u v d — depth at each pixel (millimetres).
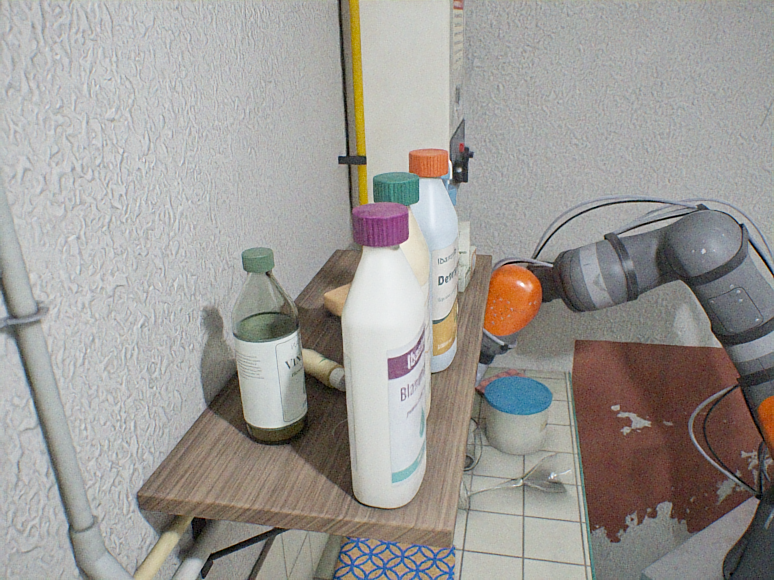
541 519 1270
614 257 1252
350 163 1219
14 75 440
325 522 567
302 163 1030
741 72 1431
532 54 1503
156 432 638
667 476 1863
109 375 559
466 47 1526
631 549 1988
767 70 1420
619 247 1260
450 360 796
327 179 1168
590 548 1195
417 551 1200
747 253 1131
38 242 469
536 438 1448
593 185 1590
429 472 613
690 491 1867
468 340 861
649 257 1266
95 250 533
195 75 682
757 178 1508
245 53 801
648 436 1826
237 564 849
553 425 1560
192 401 708
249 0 806
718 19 1401
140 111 587
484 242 1703
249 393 641
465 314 938
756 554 1268
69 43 491
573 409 1618
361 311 501
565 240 1657
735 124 1474
